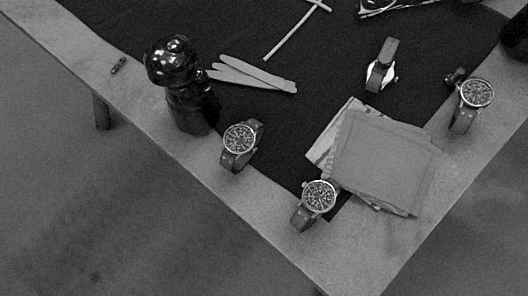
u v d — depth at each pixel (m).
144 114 0.846
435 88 0.857
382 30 0.899
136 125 0.840
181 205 1.376
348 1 0.921
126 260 1.327
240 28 0.903
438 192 0.795
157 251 1.334
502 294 1.292
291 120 0.840
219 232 1.349
